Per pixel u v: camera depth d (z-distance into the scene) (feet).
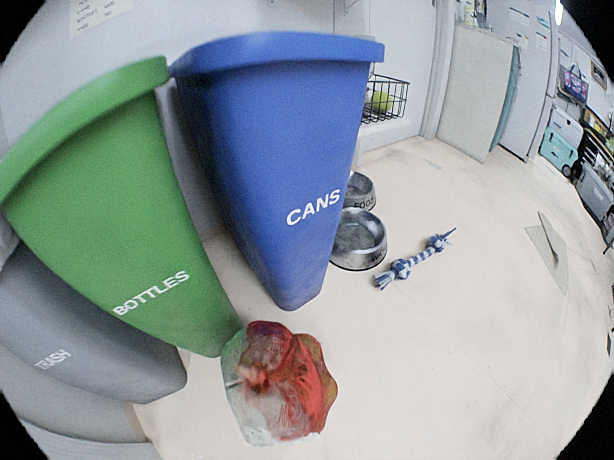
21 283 0.198
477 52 2.165
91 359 0.460
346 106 0.622
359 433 0.917
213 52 0.320
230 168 0.664
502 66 1.899
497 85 2.246
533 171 3.700
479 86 2.604
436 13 2.052
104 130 0.264
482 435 0.625
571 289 1.191
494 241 1.975
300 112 0.543
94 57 0.565
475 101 2.871
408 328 1.429
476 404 0.855
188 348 0.978
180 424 0.895
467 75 2.683
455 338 1.301
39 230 0.223
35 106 0.373
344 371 1.249
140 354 0.780
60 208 0.258
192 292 0.727
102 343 0.537
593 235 1.750
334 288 1.720
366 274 1.801
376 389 1.133
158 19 0.695
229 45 0.310
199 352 1.088
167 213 0.498
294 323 1.518
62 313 0.368
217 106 0.483
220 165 0.793
